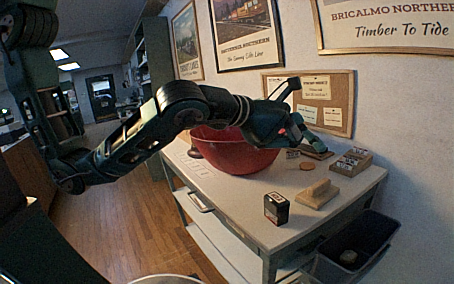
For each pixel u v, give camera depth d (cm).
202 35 126.1
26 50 21.4
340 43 54.0
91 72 694.9
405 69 40.9
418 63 36.9
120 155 27.7
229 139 74.1
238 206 45.4
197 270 104.4
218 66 121.0
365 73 52.1
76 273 20.3
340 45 54.4
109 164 28.5
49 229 18.9
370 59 48.7
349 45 51.8
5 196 14.6
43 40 24.0
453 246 34.4
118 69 747.7
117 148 27.1
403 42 37.4
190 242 129.5
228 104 27.1
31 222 16.5
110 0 174.4
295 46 70.3
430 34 29.8
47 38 24.6
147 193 199.2
